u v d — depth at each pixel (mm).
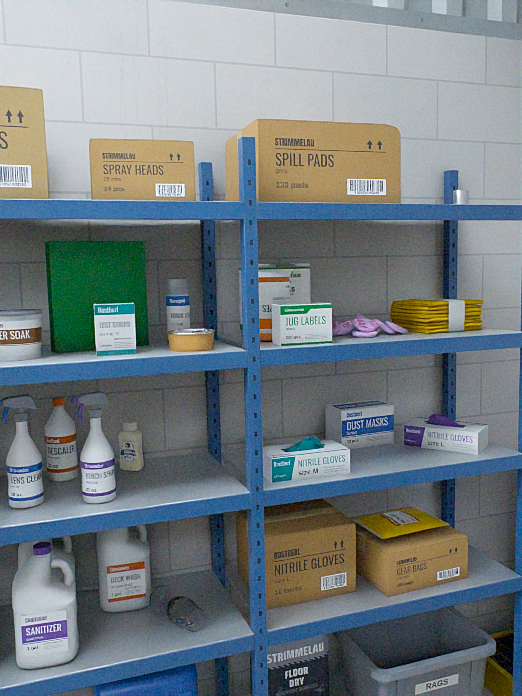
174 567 2195
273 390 2250
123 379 2077
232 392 2202
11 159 1543
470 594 2050
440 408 2482
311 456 1873
